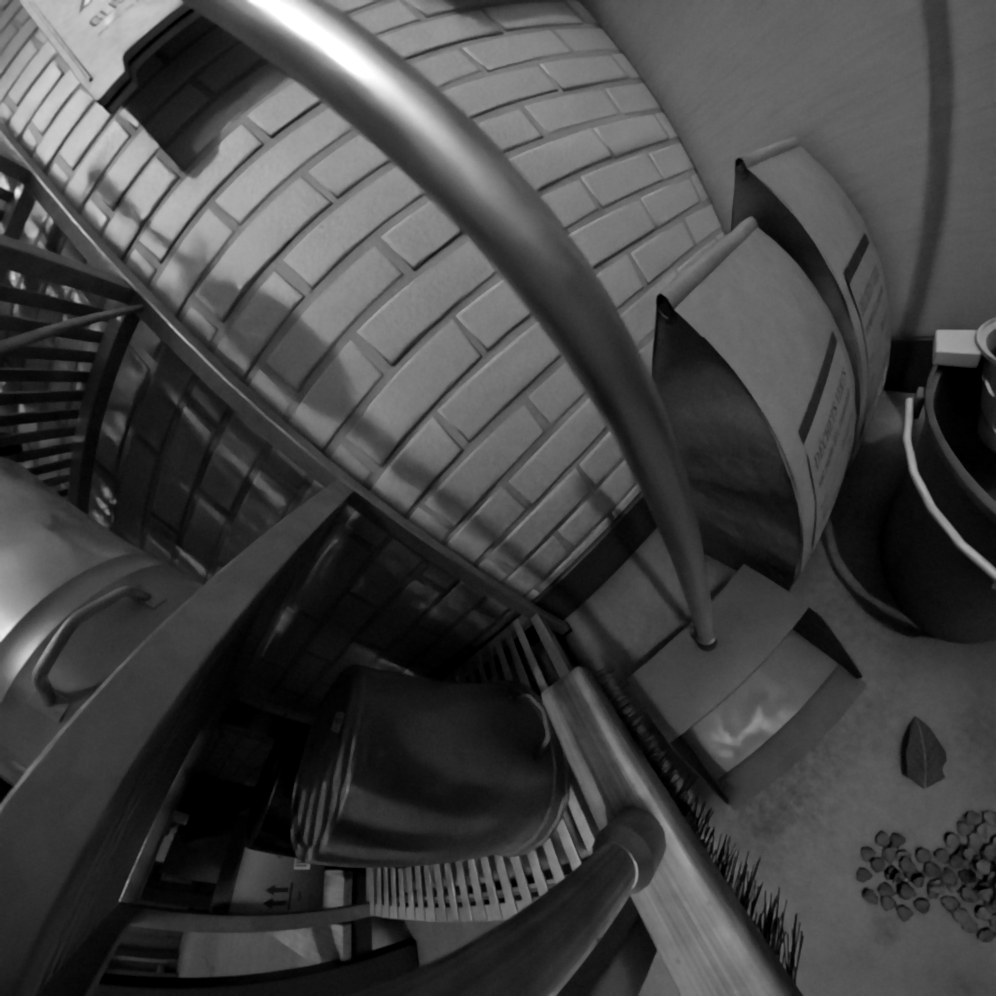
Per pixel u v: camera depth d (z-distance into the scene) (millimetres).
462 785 138
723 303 130
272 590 252
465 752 162
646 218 244
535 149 167
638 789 89
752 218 125
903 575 105
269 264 151
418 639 430
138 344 109
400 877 160
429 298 232
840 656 136
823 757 99
